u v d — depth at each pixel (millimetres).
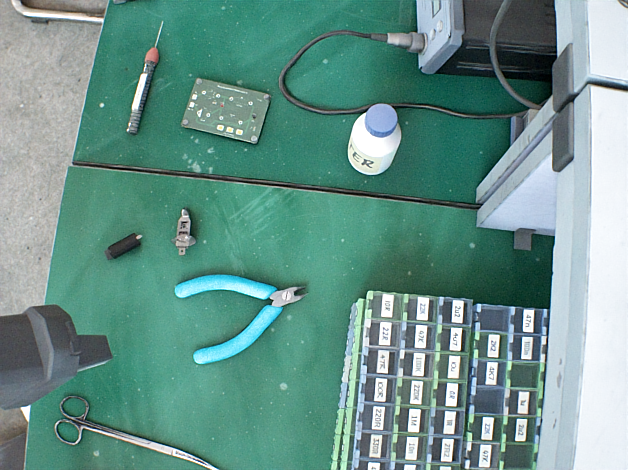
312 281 765
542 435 485
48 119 1639
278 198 782
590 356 433
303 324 756
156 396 736
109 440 725
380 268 771
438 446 684
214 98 803
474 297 768
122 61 819
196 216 775
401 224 781
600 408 427
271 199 781
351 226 778
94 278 758
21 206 1595
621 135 463
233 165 798
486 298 768
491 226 774
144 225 771
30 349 517
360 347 713
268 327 754
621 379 431
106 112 806
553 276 511
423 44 793
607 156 460
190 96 802
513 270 775
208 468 723
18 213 1592
